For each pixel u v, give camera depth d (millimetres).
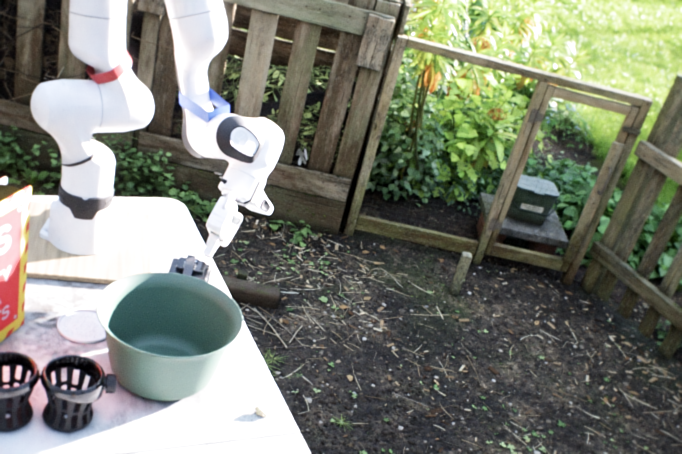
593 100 3499
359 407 2831
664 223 3524
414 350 3199
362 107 3563
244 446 1493
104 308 1526
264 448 1501
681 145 3444
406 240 3885
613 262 3732
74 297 1756
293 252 3621
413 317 3398
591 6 9379
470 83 4717
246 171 1772
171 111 3612
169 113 3617
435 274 3752
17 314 1604
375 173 4267
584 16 8990
